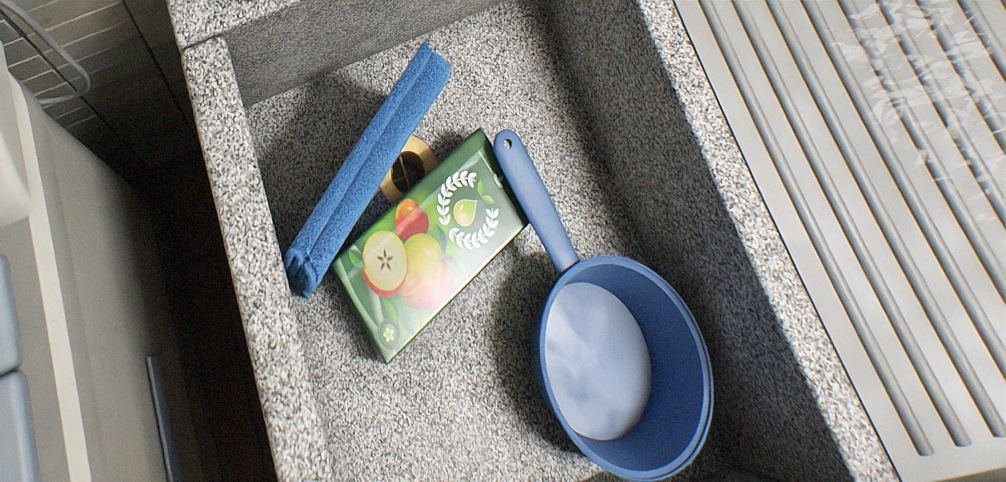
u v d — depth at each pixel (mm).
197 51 629
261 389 570
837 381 646
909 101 676
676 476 793
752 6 708
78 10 776
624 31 755
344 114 872
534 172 778
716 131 692
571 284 830
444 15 860
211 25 634
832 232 667
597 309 825
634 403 804
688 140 702
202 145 613
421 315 763
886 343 648
